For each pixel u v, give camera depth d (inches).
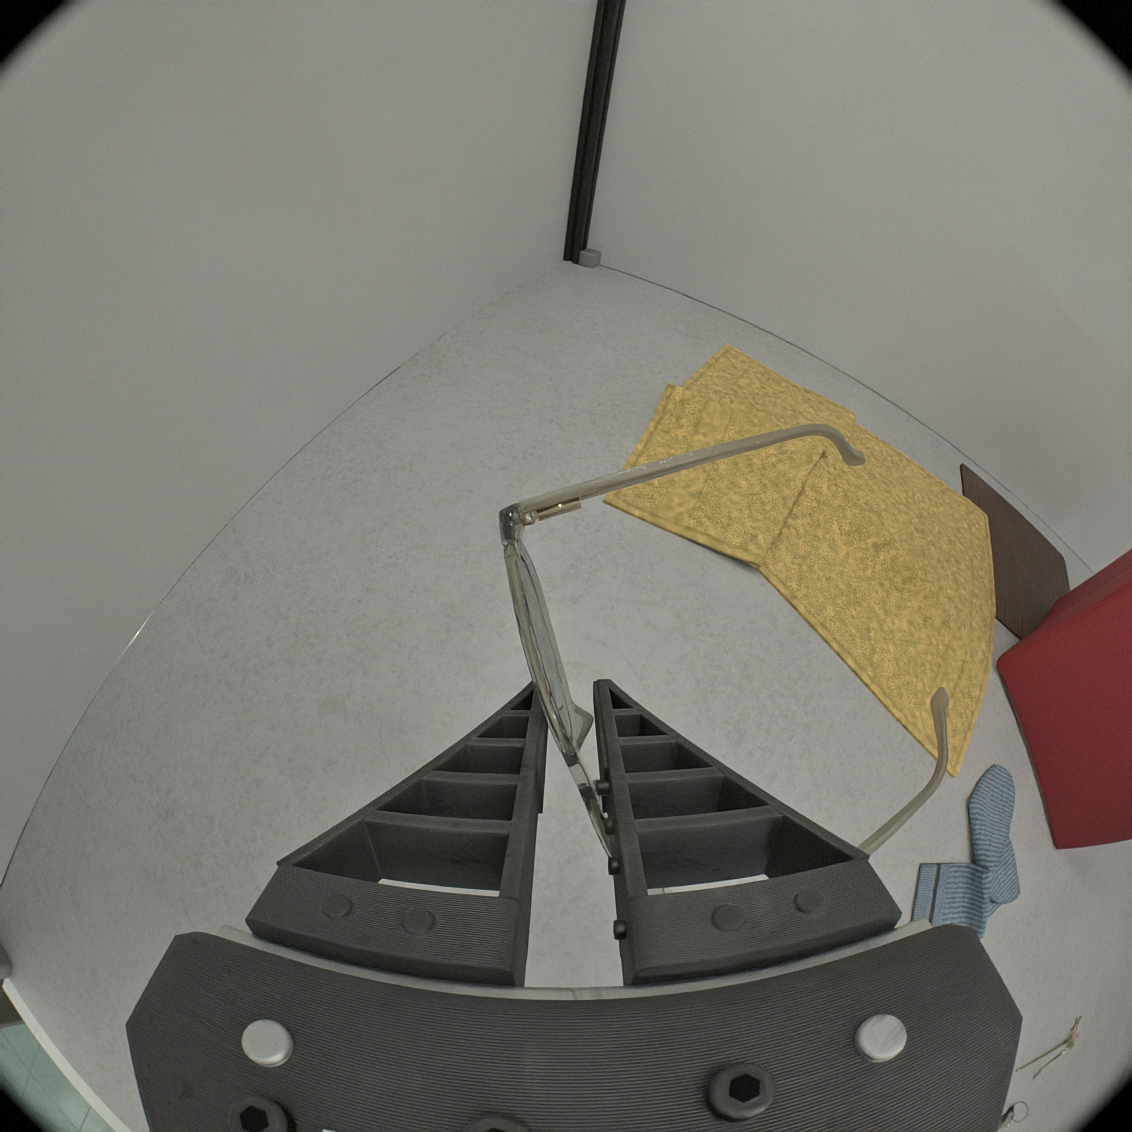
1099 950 7.12
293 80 6.58
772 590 15.87
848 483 19.10
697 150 18.27
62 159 3.04
